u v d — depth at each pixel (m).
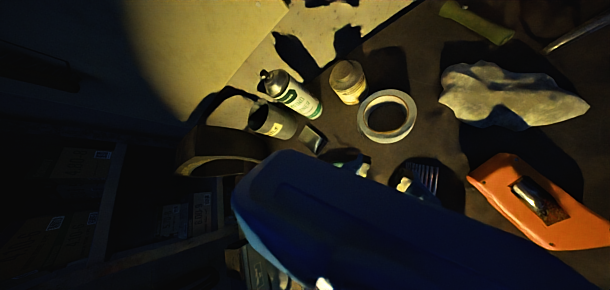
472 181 0.181
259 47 0.341
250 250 0.347
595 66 0.144
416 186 0.110
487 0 0.214
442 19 0.258
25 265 0.258
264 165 0.097
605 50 0.143
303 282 0.066
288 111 0.446
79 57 0.206
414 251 0.061
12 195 0.495
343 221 0.073
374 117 0.314
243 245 0.340
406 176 0.117
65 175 0.342
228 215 0.919
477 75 0.200
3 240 0.260
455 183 0.215
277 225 0.058
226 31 0.257
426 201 0.085
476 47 0.220
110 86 0.273
